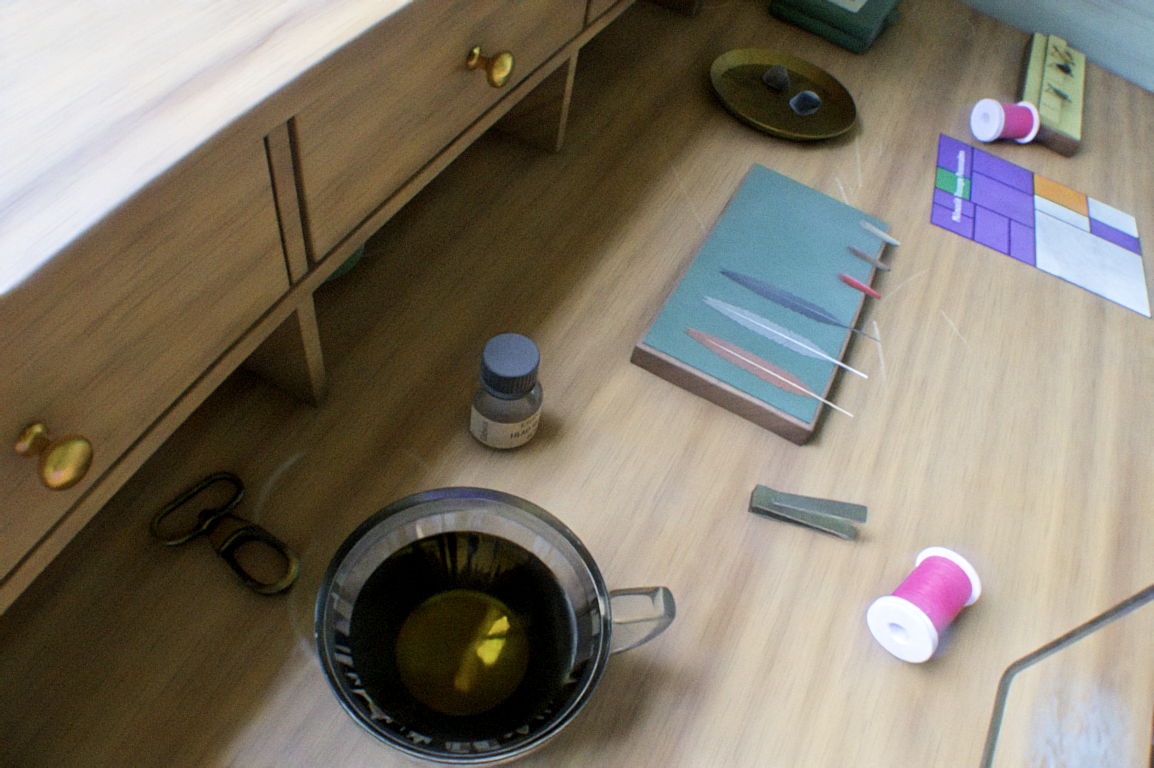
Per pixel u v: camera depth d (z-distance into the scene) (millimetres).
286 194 280
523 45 392
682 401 422
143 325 239
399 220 467
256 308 293
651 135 552
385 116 311
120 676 299
